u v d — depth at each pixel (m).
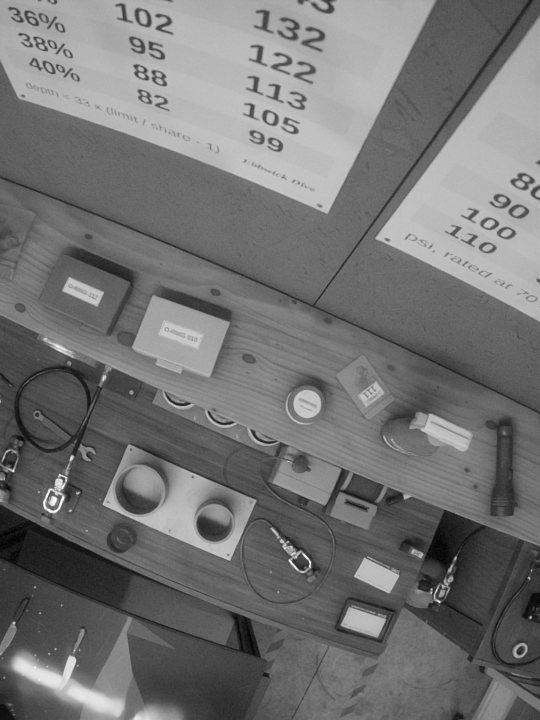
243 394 0.953
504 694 2.116
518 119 0.358
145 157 0.690
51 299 0.916
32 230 0.968
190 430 1.530
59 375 1.523
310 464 1.417
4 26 0.480
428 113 0.406
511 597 1.523
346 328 0.985
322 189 0.592
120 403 1.526
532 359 0.778
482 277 0.617
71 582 2.054
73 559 2.070
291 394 0.928
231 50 0.422
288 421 0.952
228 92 0.485
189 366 0.917
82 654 1.504
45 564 2.056
